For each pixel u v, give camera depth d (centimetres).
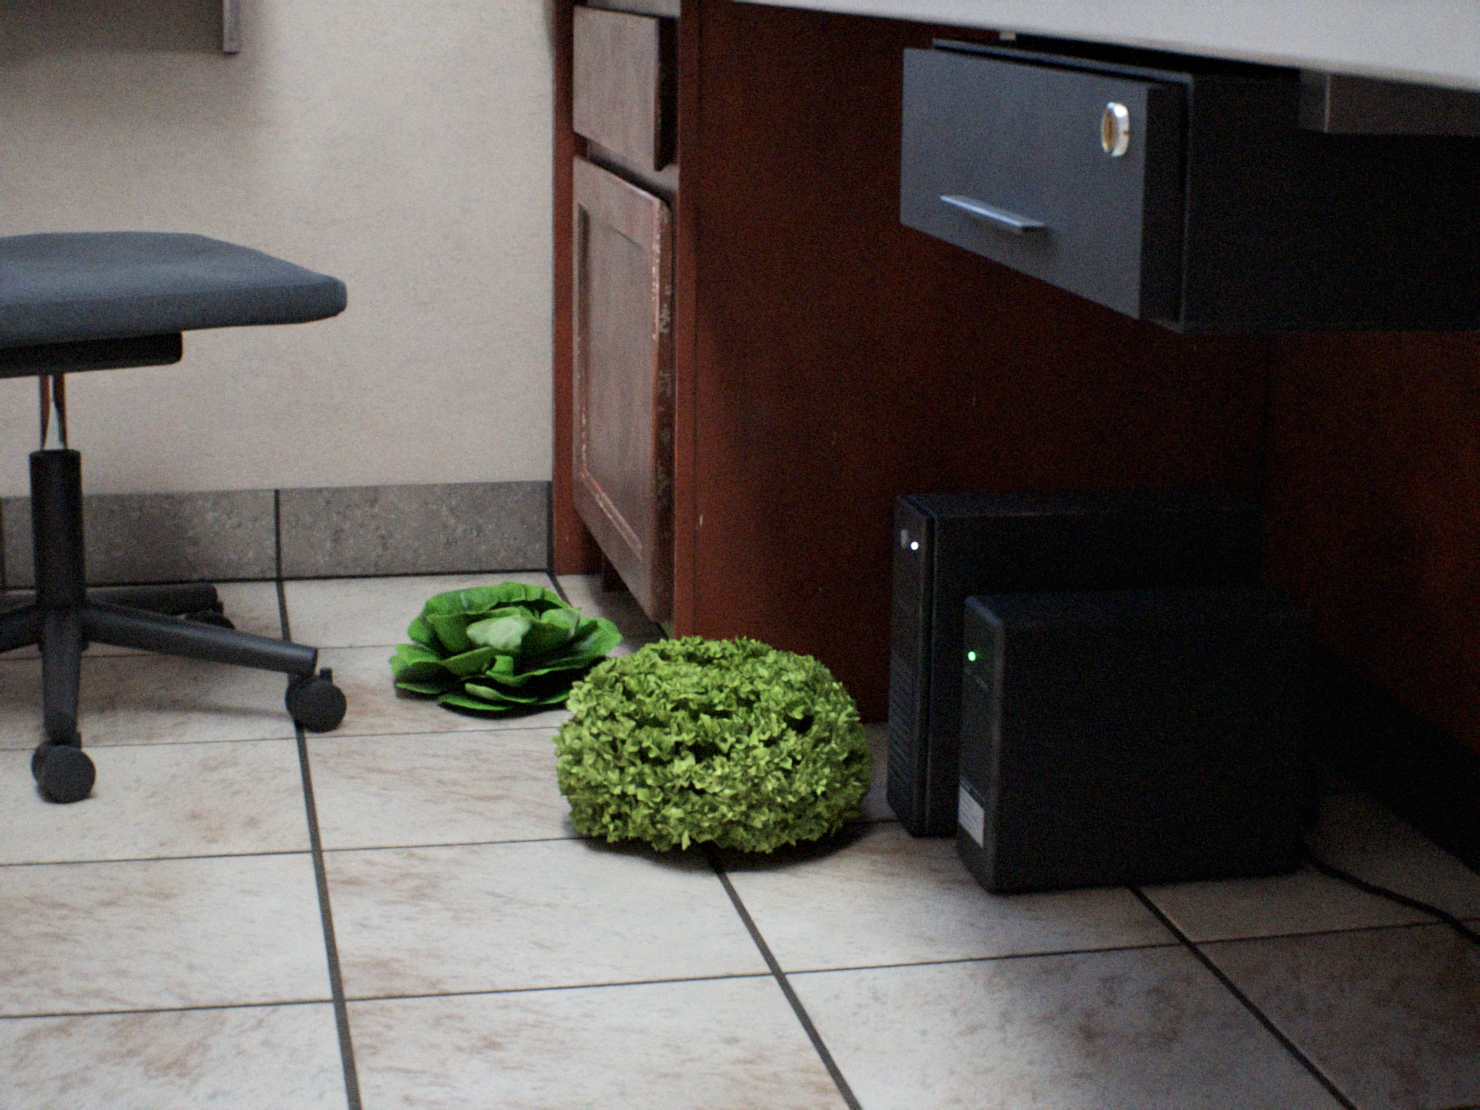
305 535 316.7
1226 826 217.9
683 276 248.6
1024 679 211.0
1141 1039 186.9
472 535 321.0
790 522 256.8
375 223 310.8
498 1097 176.0
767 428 254.1
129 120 302.0
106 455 310.2
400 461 317.9
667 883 217.5
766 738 218.4
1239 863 219.0
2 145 299.5
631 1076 179.8
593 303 293.6
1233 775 216.9
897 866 222.3
